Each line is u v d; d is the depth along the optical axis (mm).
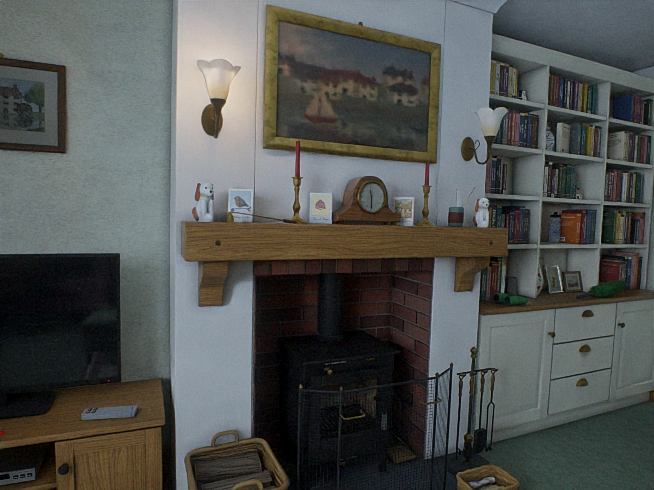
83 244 1805
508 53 2332
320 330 2074
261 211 1701
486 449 2056
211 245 1447
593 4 2122
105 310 1661
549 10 2207
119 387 1805
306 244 1585
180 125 1555
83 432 1440
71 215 1778
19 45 1659
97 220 1819
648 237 2985
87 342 1644
